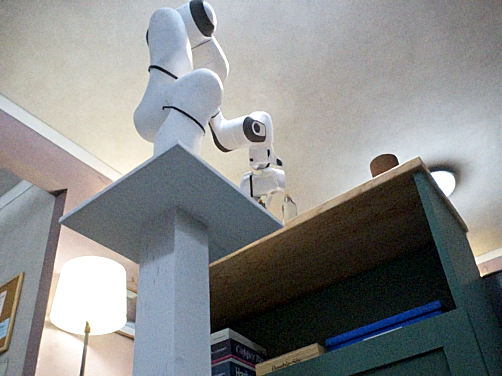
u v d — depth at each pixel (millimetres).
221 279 1420
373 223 1257
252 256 1336
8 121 2860
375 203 1192
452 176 3649
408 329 948
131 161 3338
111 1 2448
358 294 1424
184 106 1176
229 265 1364
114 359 2822
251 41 2685
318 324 1462
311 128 3224
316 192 3748
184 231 998
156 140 1157
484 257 4664
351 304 1424
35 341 2522
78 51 2653
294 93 2987
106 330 2685
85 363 2403
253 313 1607
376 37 2724
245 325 1628
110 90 2868
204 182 963
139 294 958
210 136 3212
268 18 2585
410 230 1295
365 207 1201
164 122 1170
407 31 2709
